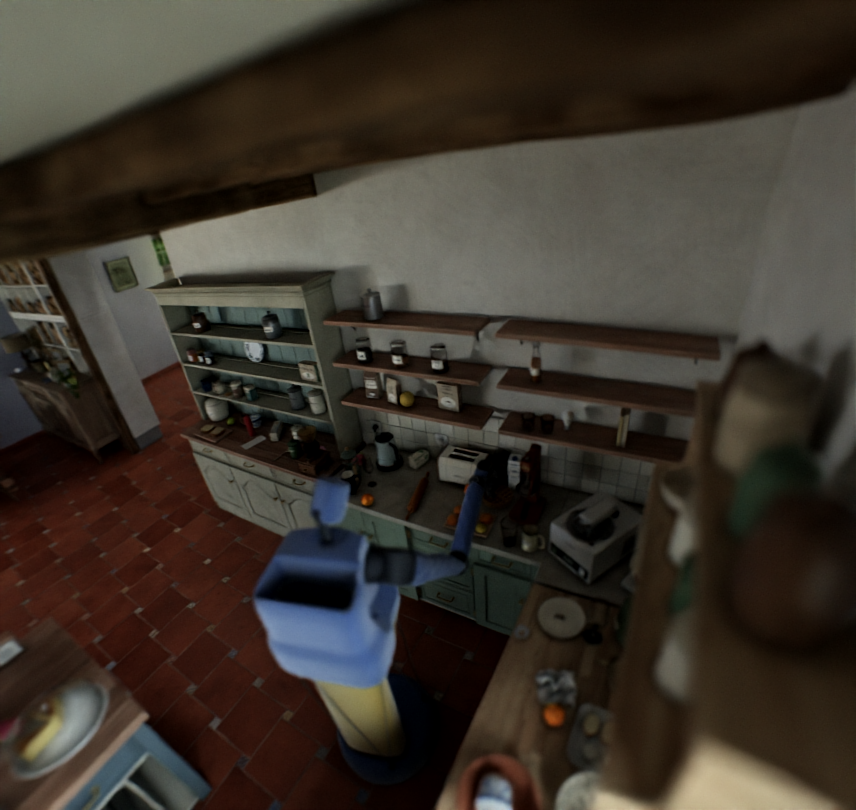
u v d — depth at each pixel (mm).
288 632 1380
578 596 1892
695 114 704
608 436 2114
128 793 2015
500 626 2550
